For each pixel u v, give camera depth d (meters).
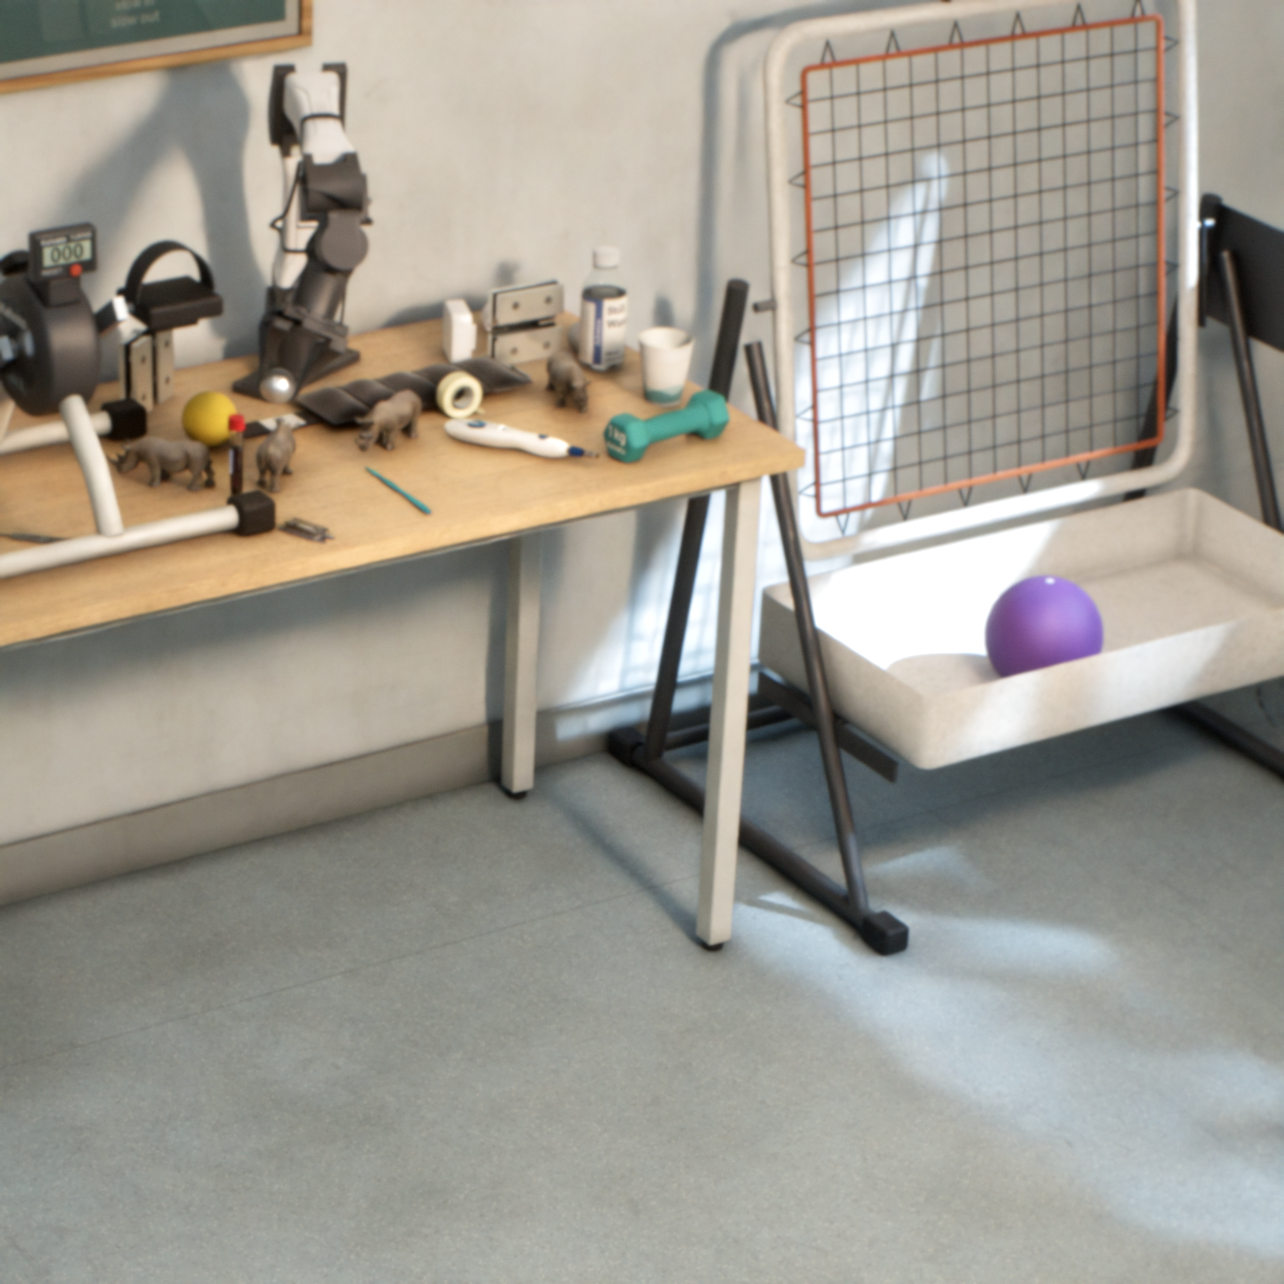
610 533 5.474
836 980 5.101
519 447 4.708
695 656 5.675
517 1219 4.603
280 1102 4.817
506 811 5.492
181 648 5.186
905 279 5.170
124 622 4.400
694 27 5.109
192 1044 4.931
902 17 5.005
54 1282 4.473
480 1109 4.811
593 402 4.865
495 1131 4.768
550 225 5.152
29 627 4.285
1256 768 5.659
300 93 4.542
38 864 5.227
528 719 5.453
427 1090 4.847
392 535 4.495
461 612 5.406
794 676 5.231
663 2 5.063
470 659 5.456
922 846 5.427
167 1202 4.620
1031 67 5.158
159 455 4.580
